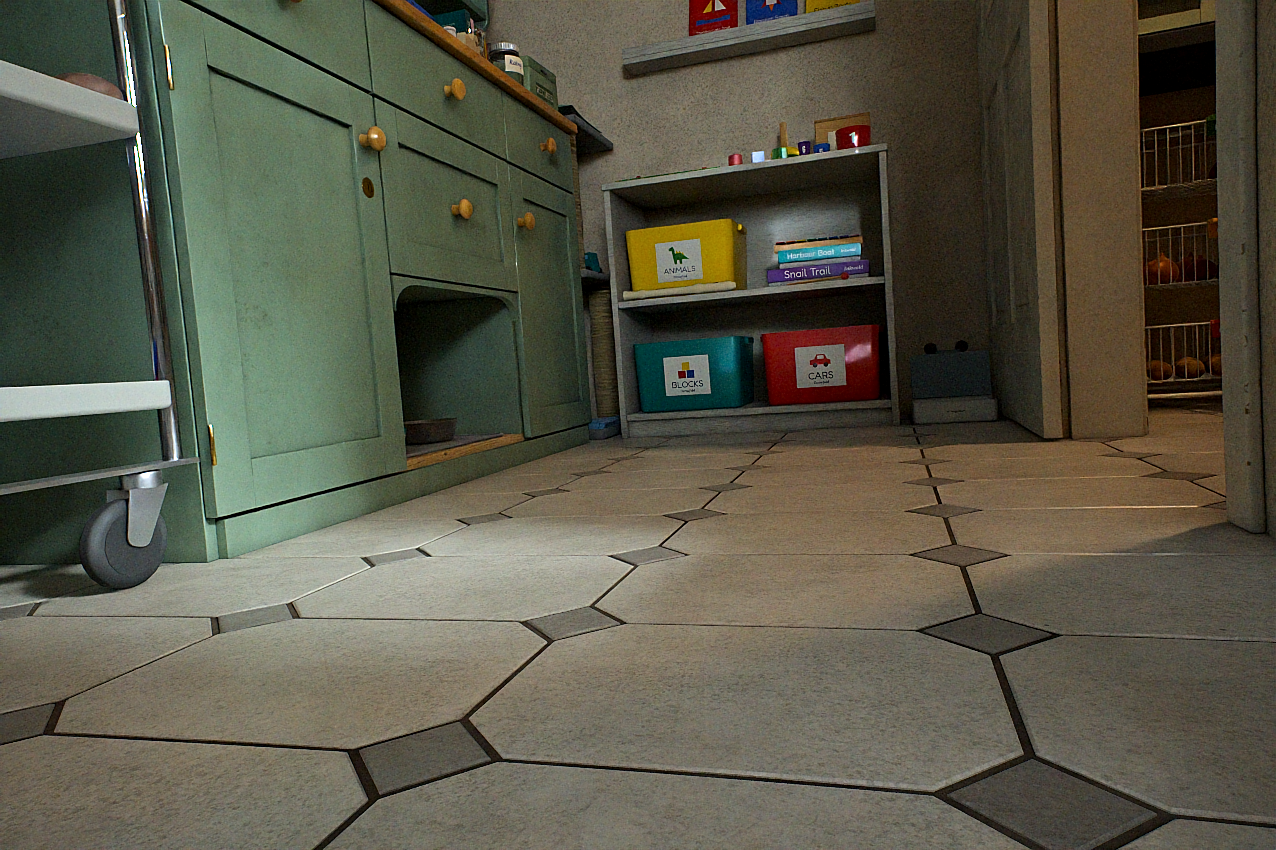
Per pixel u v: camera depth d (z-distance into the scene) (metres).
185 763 0.480
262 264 1.149
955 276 2.438
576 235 2.315
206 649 0.691
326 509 1.245
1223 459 1.274
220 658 0.664
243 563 1.027
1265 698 0.466
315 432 1.234
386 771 0.449
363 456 1.328
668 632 0.641
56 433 1.101
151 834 0.406
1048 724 0.449
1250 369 0.809
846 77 2.481
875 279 2.160
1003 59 1.889
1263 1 0.775
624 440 2.330
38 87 0.848
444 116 1.640
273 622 0.760
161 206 1.026
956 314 2.445
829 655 0.569
